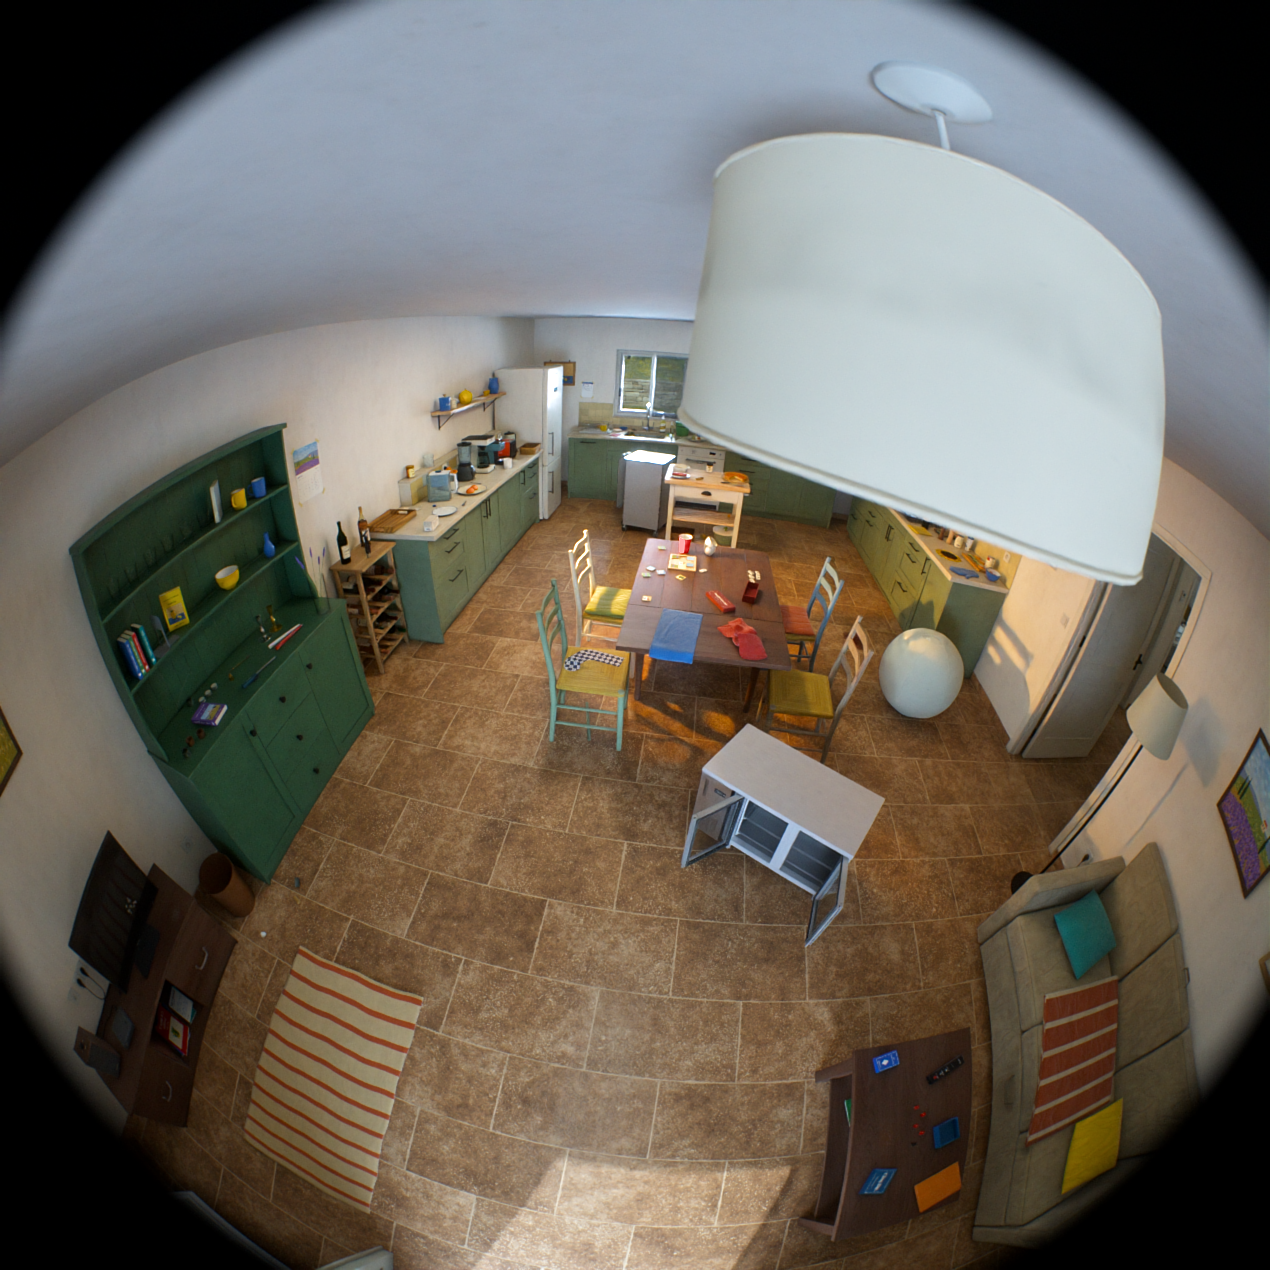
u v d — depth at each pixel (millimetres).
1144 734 1282
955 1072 996
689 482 4620
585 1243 655
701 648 2596
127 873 973
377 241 676
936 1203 420
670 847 2447
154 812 1405
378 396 3036
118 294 166
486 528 4281
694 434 6463
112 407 830
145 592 1363
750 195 148
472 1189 849
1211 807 870
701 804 2318
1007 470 132
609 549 5311
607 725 3159
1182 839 1048
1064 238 70
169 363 1074
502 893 2143
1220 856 662
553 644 3836
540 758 2889
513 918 2040
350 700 2719
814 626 4301
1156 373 90
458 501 3811
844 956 1913
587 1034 1606
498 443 4617
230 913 1650
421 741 2901
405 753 2804
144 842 1281
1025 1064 948
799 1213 761
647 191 555
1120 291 71
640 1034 1622
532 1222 738
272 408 2013
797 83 154
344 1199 503
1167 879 1033
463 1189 836
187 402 1349
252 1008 1265
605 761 2909
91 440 763
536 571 4810
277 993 1401
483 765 2801
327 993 1503
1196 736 1131
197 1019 974
